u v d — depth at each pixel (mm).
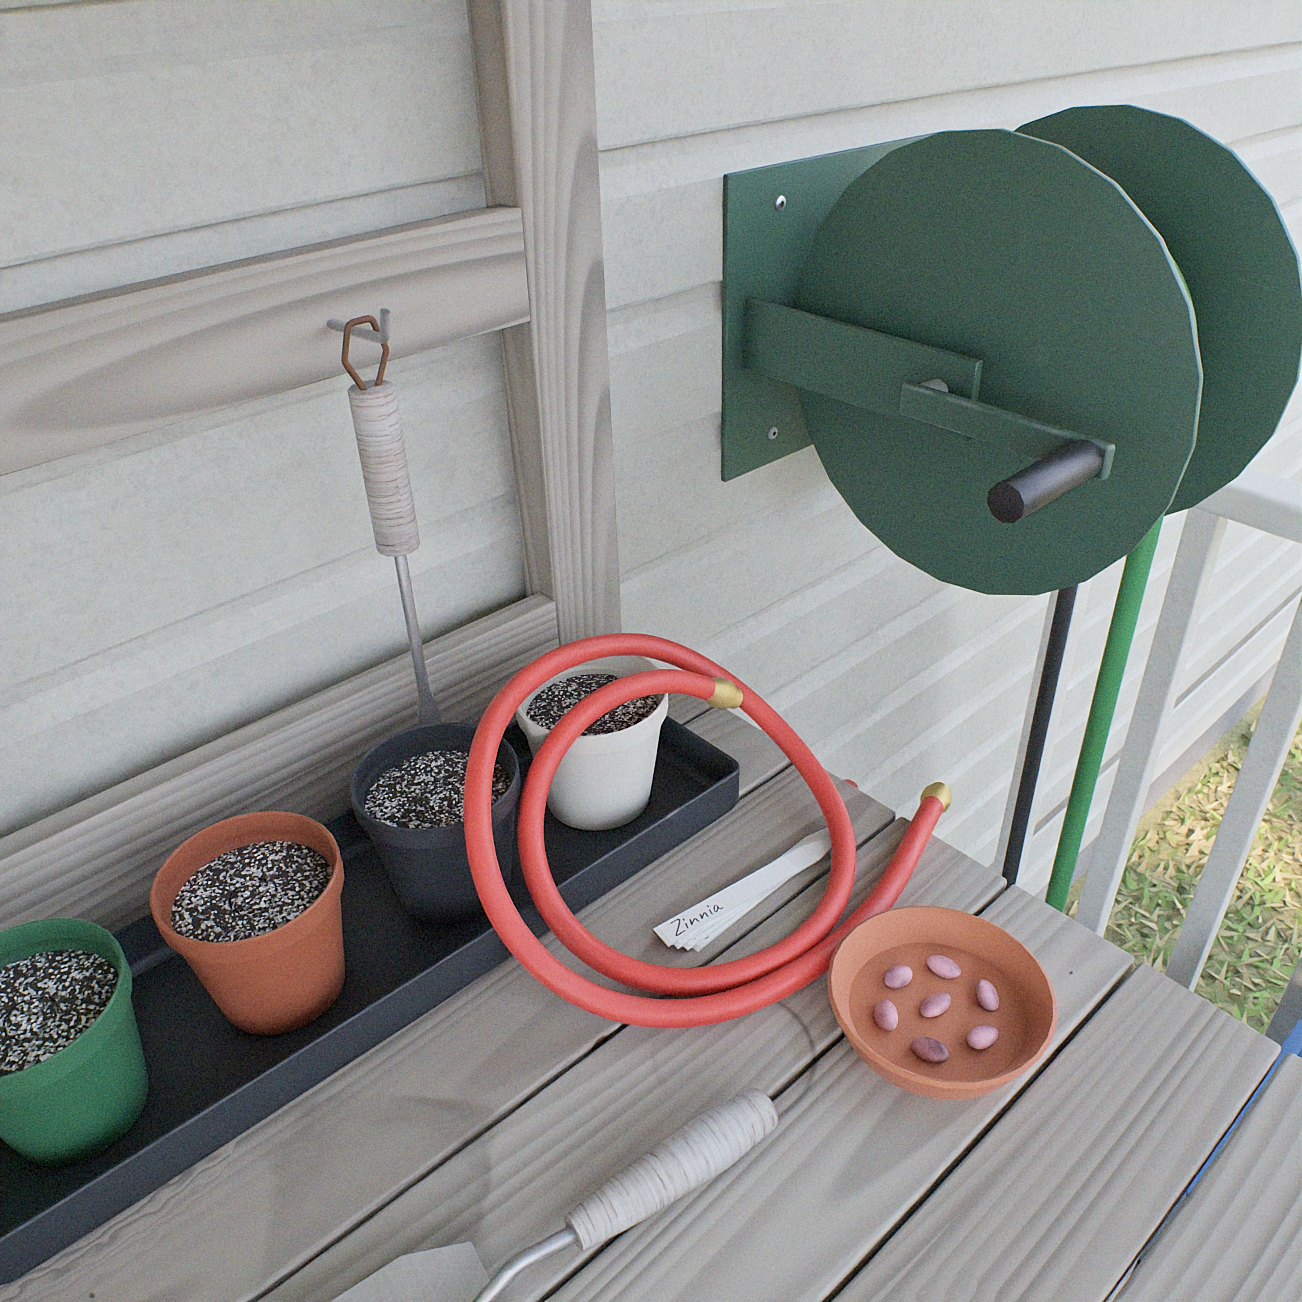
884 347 805
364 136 629
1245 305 799
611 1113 557
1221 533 1116
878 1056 553
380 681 728
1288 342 786
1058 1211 505
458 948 606
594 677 748
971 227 754
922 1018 594
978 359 756
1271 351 798
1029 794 1216
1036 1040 565
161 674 684
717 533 1017
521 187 646
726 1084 569
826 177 898
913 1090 557
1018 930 649
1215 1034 583
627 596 960
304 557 718
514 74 612
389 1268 478
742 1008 595
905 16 892
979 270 763
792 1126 547
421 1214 513
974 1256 489
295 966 568
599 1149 540
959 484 850
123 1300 480
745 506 1012
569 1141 544
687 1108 558
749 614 1086
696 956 641
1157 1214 501
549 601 808
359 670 787
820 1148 537
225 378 572
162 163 561
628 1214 491
